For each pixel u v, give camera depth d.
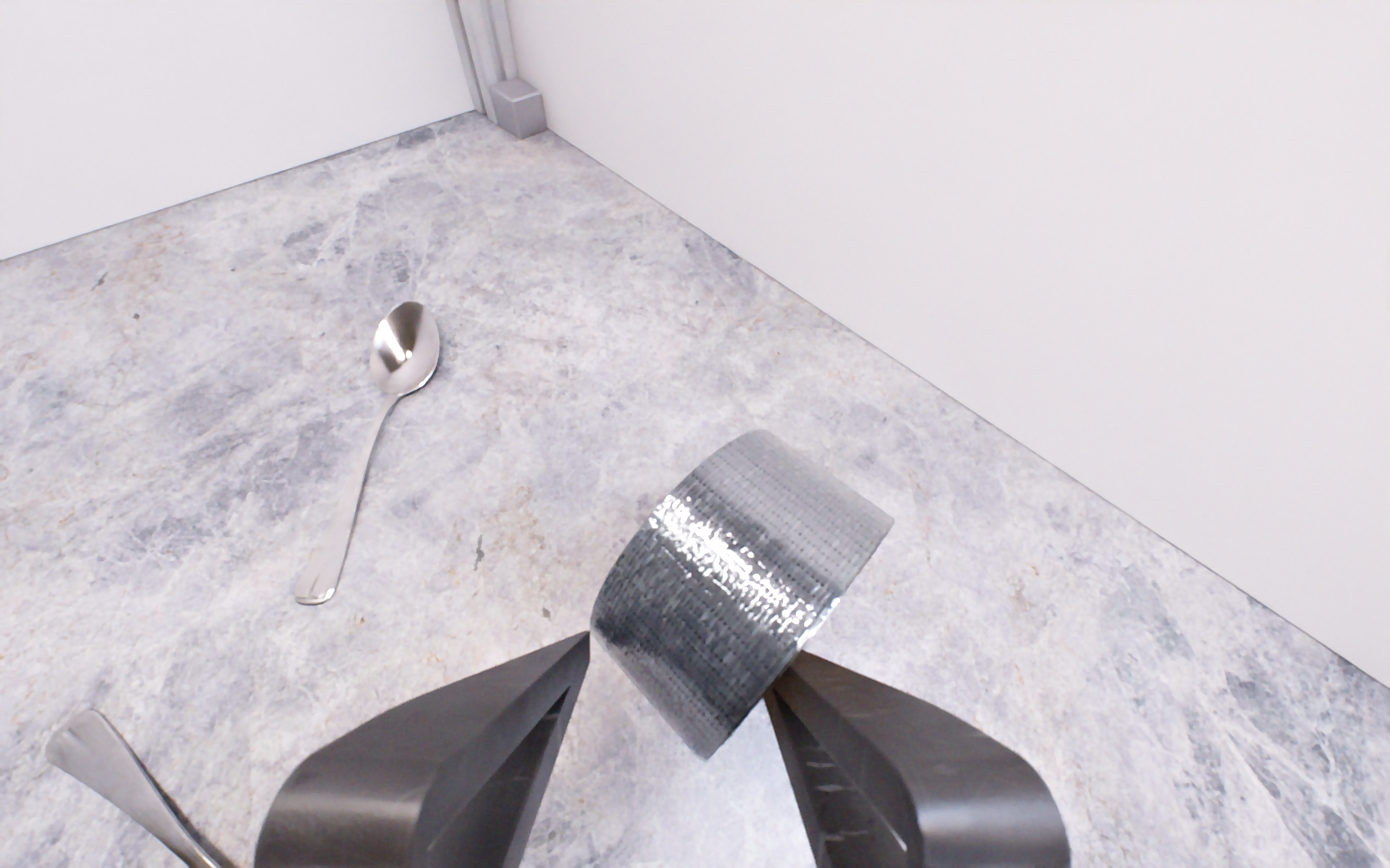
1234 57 0.172
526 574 0.250
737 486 0.120
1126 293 0.236
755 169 0.342
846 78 0.265
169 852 0.183
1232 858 0.213
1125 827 0.216
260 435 0.278
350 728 0.208
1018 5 0.202
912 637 0.252
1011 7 0.204
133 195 0.354
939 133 0.250
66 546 0.236
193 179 0.372
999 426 0.331
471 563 0.250
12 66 0.284
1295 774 0.234
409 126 0.458
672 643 0.111
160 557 0.238
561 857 0.192
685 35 0.317
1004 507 0.299
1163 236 0.214
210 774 0.196
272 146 0.394
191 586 0.232
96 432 0.269
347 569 0.243
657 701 0.122
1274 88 0.170
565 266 0.379
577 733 0.215
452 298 0.350
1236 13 0.166
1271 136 0.177
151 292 0.326
